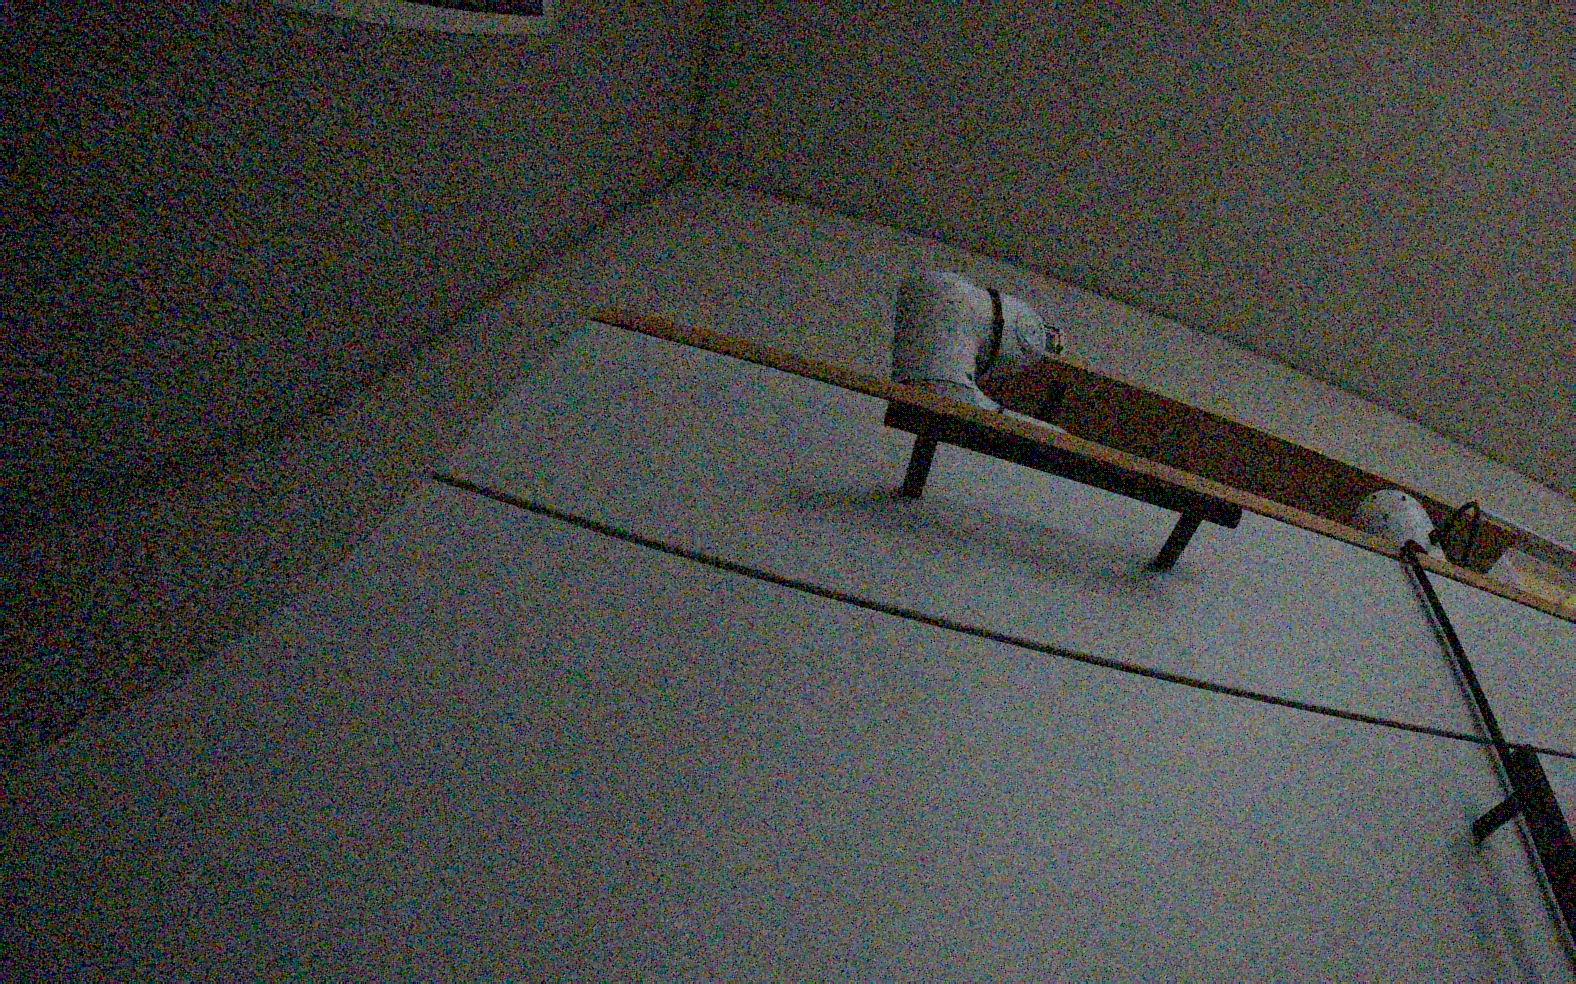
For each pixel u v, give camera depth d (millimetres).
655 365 330
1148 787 248
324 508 659
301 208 668
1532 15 1422
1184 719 279
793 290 1438
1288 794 266
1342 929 224
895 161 1784
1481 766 317
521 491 242
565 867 157
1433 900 245
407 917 132
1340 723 307
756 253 1520
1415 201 1790
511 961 135
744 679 224
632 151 1417
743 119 1685
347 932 127
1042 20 1539
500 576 213
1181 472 424
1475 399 2204
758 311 1327
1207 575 356
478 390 899
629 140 1380
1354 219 1845
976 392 781
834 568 275
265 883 128
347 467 710
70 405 559
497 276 1074
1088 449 406
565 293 1160
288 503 646
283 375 696
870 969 171
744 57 1573
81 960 117
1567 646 451
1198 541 376
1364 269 1941
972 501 335
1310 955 213
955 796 221
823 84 1637
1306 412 1916
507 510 233
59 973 116
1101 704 270
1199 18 1518
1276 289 2002
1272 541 402
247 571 578
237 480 644
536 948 139
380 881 135
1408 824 273
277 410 700
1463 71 1531
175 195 580
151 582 545
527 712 184
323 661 165
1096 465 312
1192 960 201
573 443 271
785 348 1259
